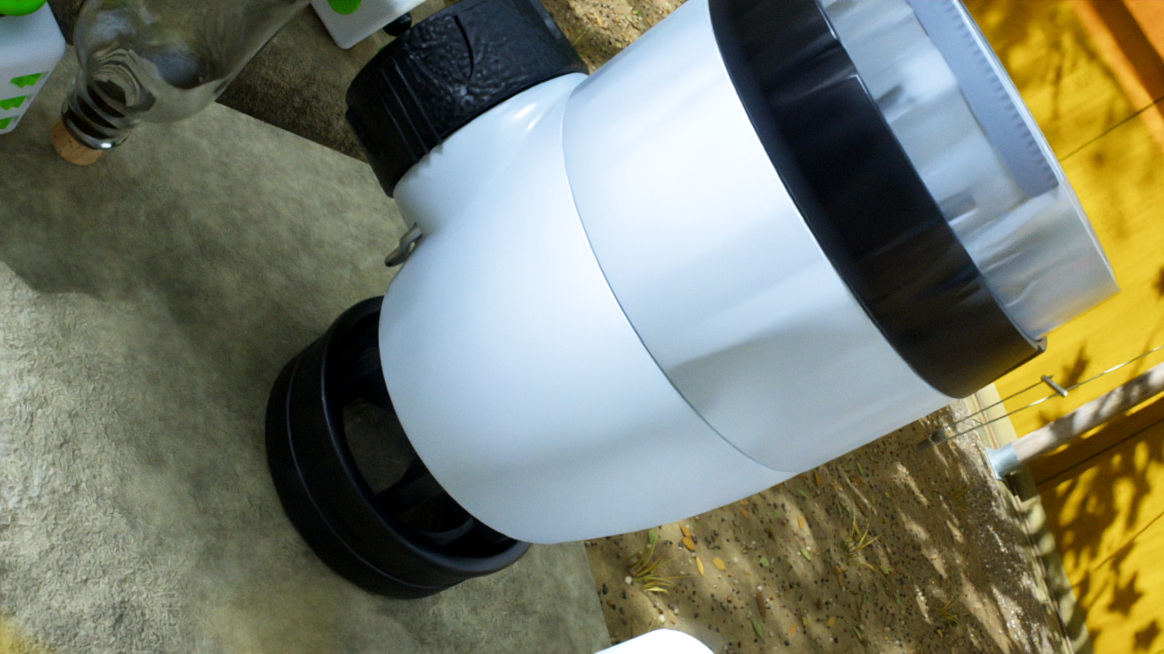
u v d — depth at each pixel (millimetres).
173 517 198
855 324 152
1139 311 3881
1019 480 4076
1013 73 4458
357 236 293
